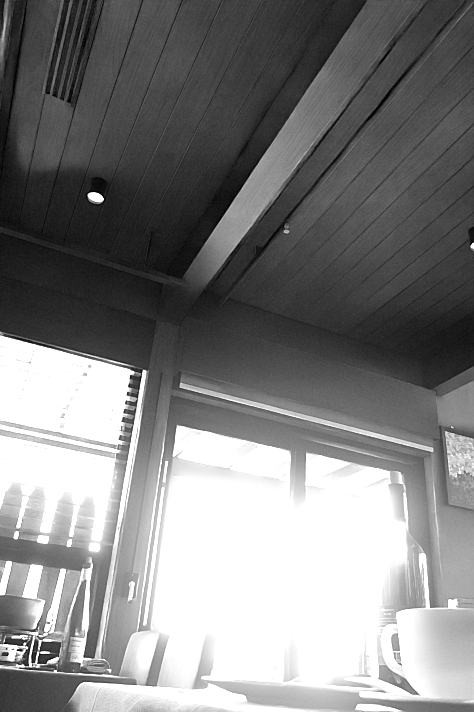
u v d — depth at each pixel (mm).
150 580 3220
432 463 4296
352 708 585
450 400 4650
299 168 3041
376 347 4540
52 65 2602
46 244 3207
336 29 2188
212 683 585
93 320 3600
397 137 2827
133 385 3686
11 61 2604
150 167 3102
